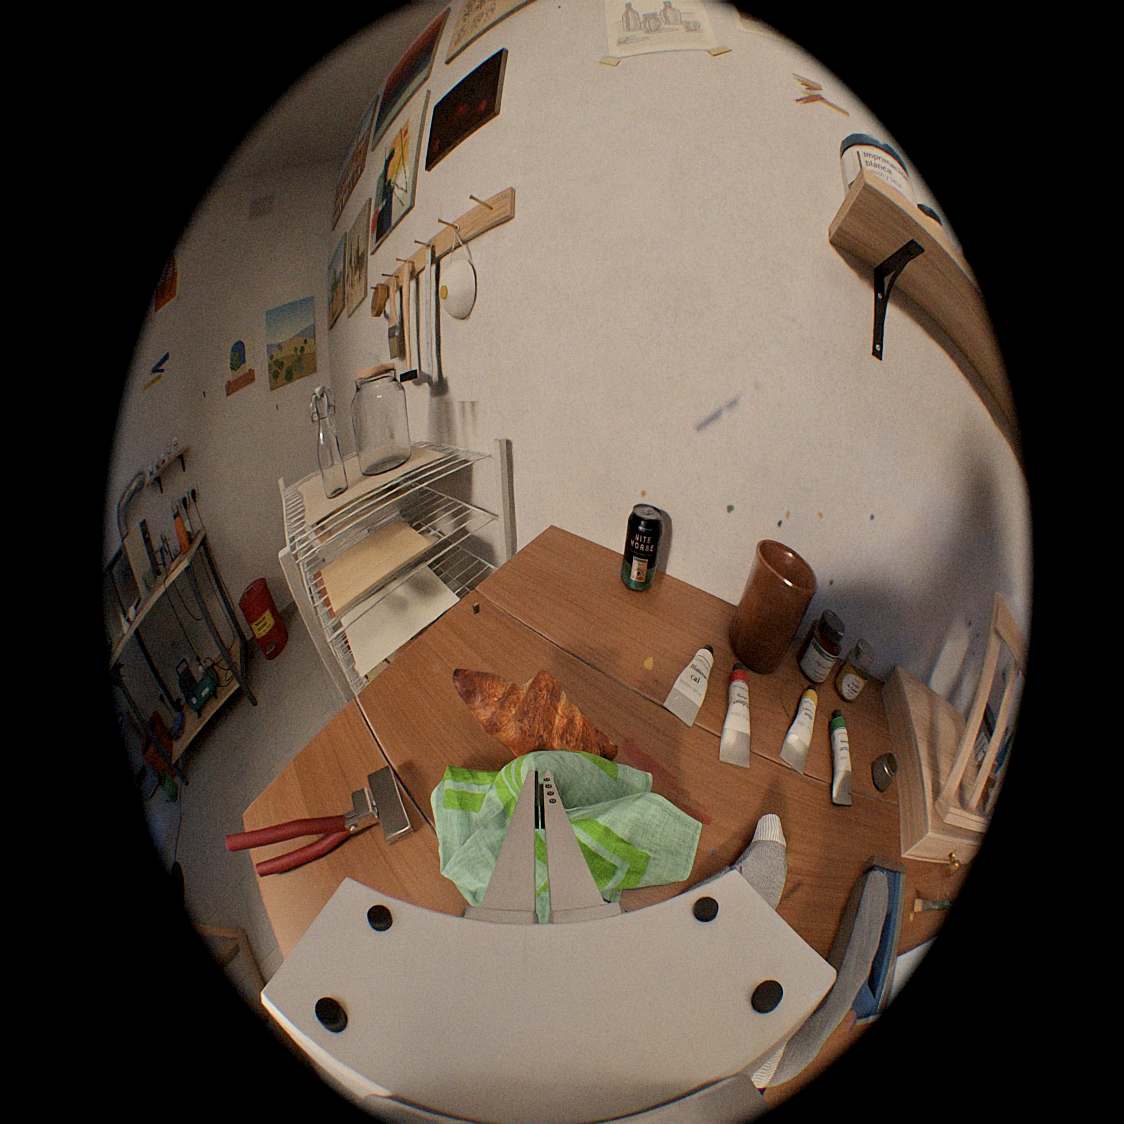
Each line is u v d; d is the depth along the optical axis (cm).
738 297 24.5
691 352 31.7
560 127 21.1
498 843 16.4
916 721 12.5
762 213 16.2
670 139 16.3
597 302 35.7
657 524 38.0
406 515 94.1
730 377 30.0
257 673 92.2
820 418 23.8
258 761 58.9
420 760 22.4
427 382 65.4
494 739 25.3
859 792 14.9
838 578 28.6
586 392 43.4
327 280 88.6
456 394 60.7
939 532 12.3
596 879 15.1
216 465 58.7
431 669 30.6
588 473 49.4
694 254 24.9
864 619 26.5
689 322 30.0
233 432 66.1
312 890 9.1
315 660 113.8
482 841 16.1
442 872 14.3
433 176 34.8
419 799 19.6
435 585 64.9
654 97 12.1
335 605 37.4
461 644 34.0
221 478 64.6
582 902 5.8
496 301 44.6
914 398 11.2
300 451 118.9
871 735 19.2
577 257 33.6
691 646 35.1
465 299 45.1
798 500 29.9
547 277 37.7
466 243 41.3
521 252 37.4
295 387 100.9
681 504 41.7
